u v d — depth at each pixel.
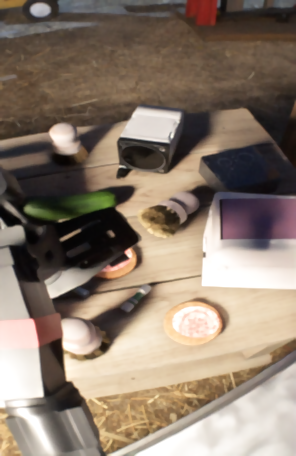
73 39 2.461
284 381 0.620
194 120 0.794
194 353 0.506
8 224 0.310
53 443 0.198
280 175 0.637
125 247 0.329
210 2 2.262
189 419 0.921
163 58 2.232
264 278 0.512
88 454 0.203
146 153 0.660
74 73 2.145
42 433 0.200
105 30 2.543
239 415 0.588
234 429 0.573
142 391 1.097
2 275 0.212
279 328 0.522
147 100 1.943
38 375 0.201
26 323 0.206
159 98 1.952
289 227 0.447
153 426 1.028
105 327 0.532
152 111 0.693
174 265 0.589
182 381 0.915
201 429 0.576
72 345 0.440
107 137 0.766
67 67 2.197
